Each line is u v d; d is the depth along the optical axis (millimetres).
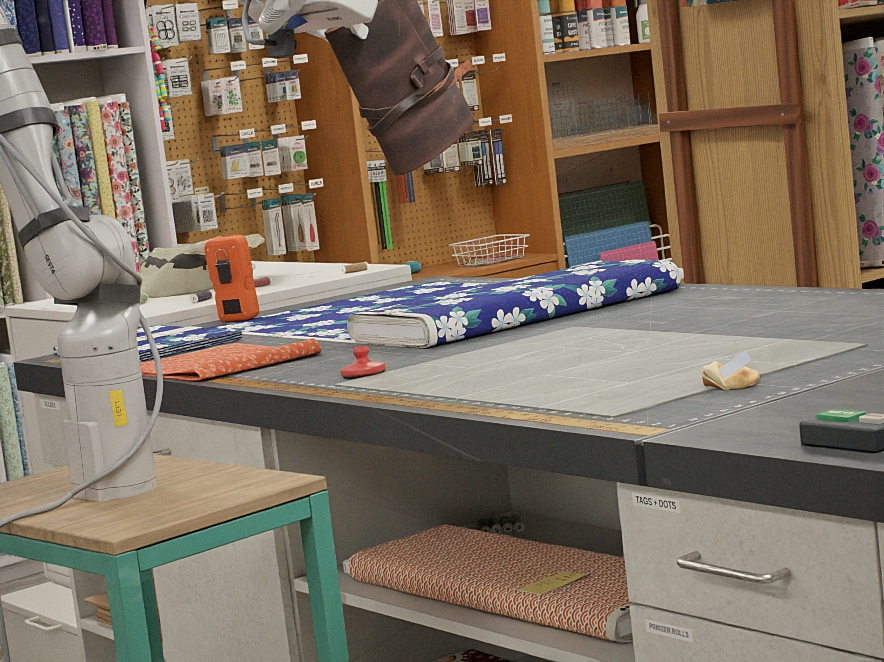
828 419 1932
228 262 3486
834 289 3033
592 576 2450
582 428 2166
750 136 4748
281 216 6475
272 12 2372
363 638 2858
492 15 7031
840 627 1906
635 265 3224
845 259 4579
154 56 5747
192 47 6378
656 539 2101
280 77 6496
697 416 2156
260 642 2850
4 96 2146
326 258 6664
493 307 2975
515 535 2873
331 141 6509
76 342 2160
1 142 2131
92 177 5563
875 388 2196
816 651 1939
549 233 6999
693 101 4882
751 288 3157
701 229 4943
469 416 2318
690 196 4920
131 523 2049
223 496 2130
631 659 2236
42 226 2124
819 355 2438
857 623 1887
